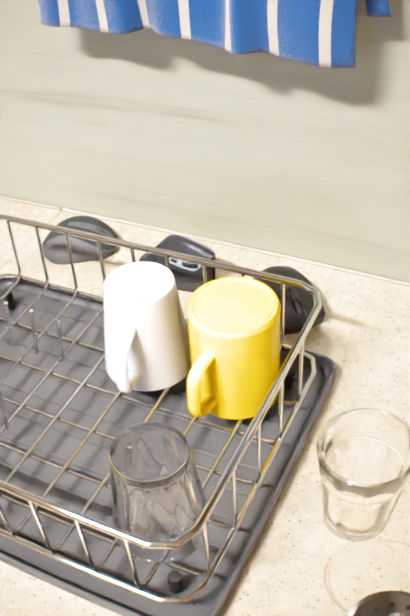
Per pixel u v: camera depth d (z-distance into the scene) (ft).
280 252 3.001
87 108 2.964
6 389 2.473
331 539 1.961
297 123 2.608
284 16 2.124
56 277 2.973
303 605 1.803
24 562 1.930
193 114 2.771
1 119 3.201
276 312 2.053
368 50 2.320
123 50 2.719
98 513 2.061
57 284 2.936
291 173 2.749
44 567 1.917
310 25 2.098
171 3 2.269
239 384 2.110
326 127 2.568
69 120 3.042
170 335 2.243
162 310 2.184
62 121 3.061
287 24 2.134
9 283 2.931
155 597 1.736
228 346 2.018
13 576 1.903
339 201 2.734
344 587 1.836
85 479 2.079
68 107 3.001
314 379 2.442
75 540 1.988
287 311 2.615
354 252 2.844
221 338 2.004
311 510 2.045
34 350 2.622
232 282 2.173
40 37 2.836
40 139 3.176
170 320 2.222
